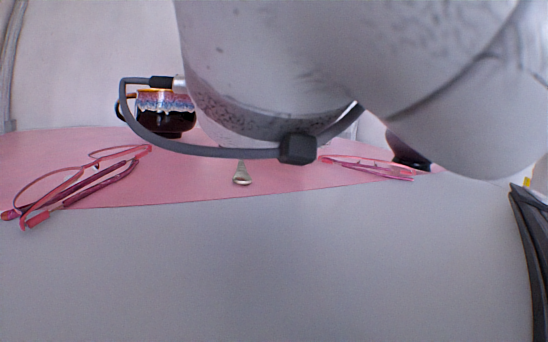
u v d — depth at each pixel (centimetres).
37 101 28.6
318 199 16.4
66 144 20.6
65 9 24.9
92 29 32.0
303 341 5.1
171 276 6.8
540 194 12.7
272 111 6.5
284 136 8.0
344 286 7.6
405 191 21.9
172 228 9.7
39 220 6.3
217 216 11.7
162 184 14.5
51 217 7.3
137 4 35.6
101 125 40.7
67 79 32.2
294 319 5.9
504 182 40.0
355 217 14.0
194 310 5.6
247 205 13.7
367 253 9.9
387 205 17.0
